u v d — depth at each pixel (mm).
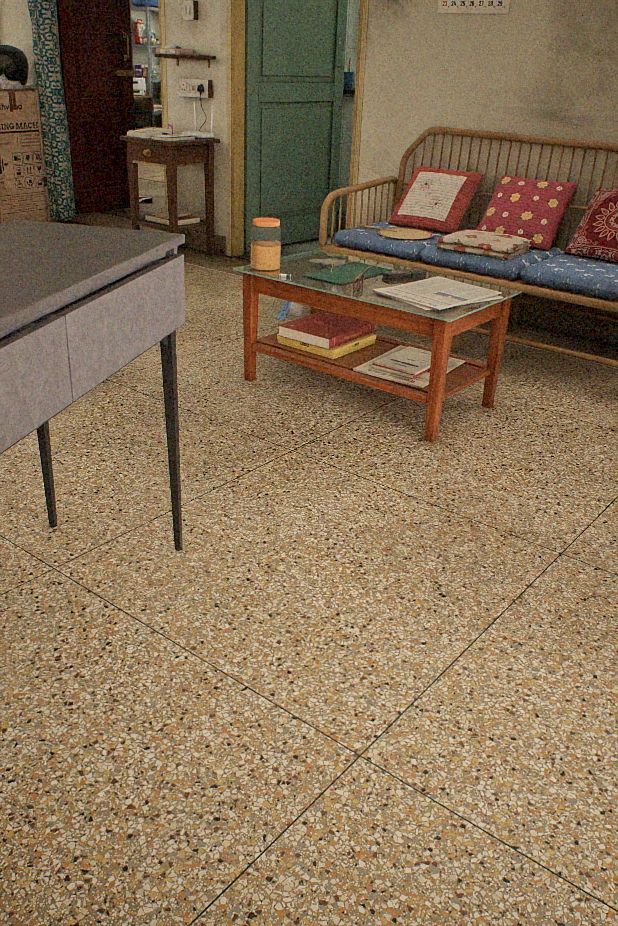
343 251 3738
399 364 2854
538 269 3239
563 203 3554
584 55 3435
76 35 5663
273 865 1267
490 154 3832
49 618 1797
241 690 1617
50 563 1988
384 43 3982
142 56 9910
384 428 2793
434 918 1197
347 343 3017
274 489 2371
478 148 3859
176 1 4697
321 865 1271
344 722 1549
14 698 1571
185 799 1374
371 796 1395
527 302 3901
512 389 3176
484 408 2990
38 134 5570
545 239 3527
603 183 3557
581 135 3549
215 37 4607
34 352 1243
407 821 1351
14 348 1191
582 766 1471
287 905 1208
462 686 1651
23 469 2424
